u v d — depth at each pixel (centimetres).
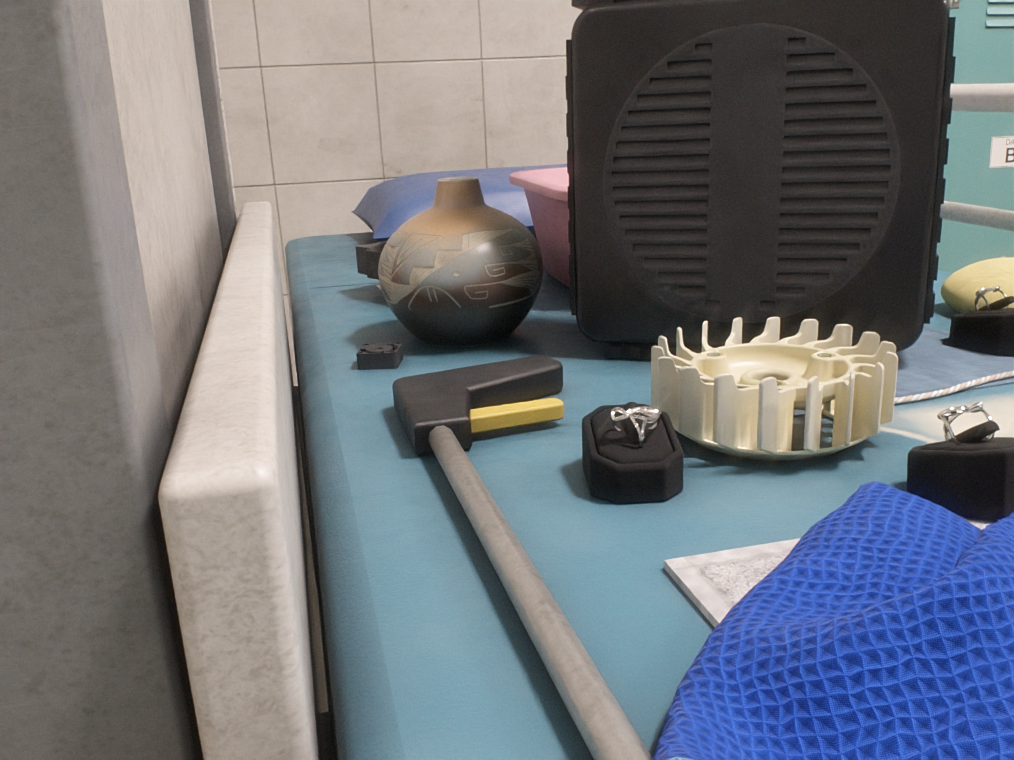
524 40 173.8
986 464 39.8
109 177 24.6
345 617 36.4
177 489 23.6
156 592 25.8
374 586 38.1
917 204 59.8
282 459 29.6
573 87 64.3
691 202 64.1
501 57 173.7
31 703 25.7
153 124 47.1
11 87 21.4
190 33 78.5
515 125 177.8
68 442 24.0
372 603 36.9
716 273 64.9
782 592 32.0
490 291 70.9
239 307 44.1
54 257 22.7
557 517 43.6
